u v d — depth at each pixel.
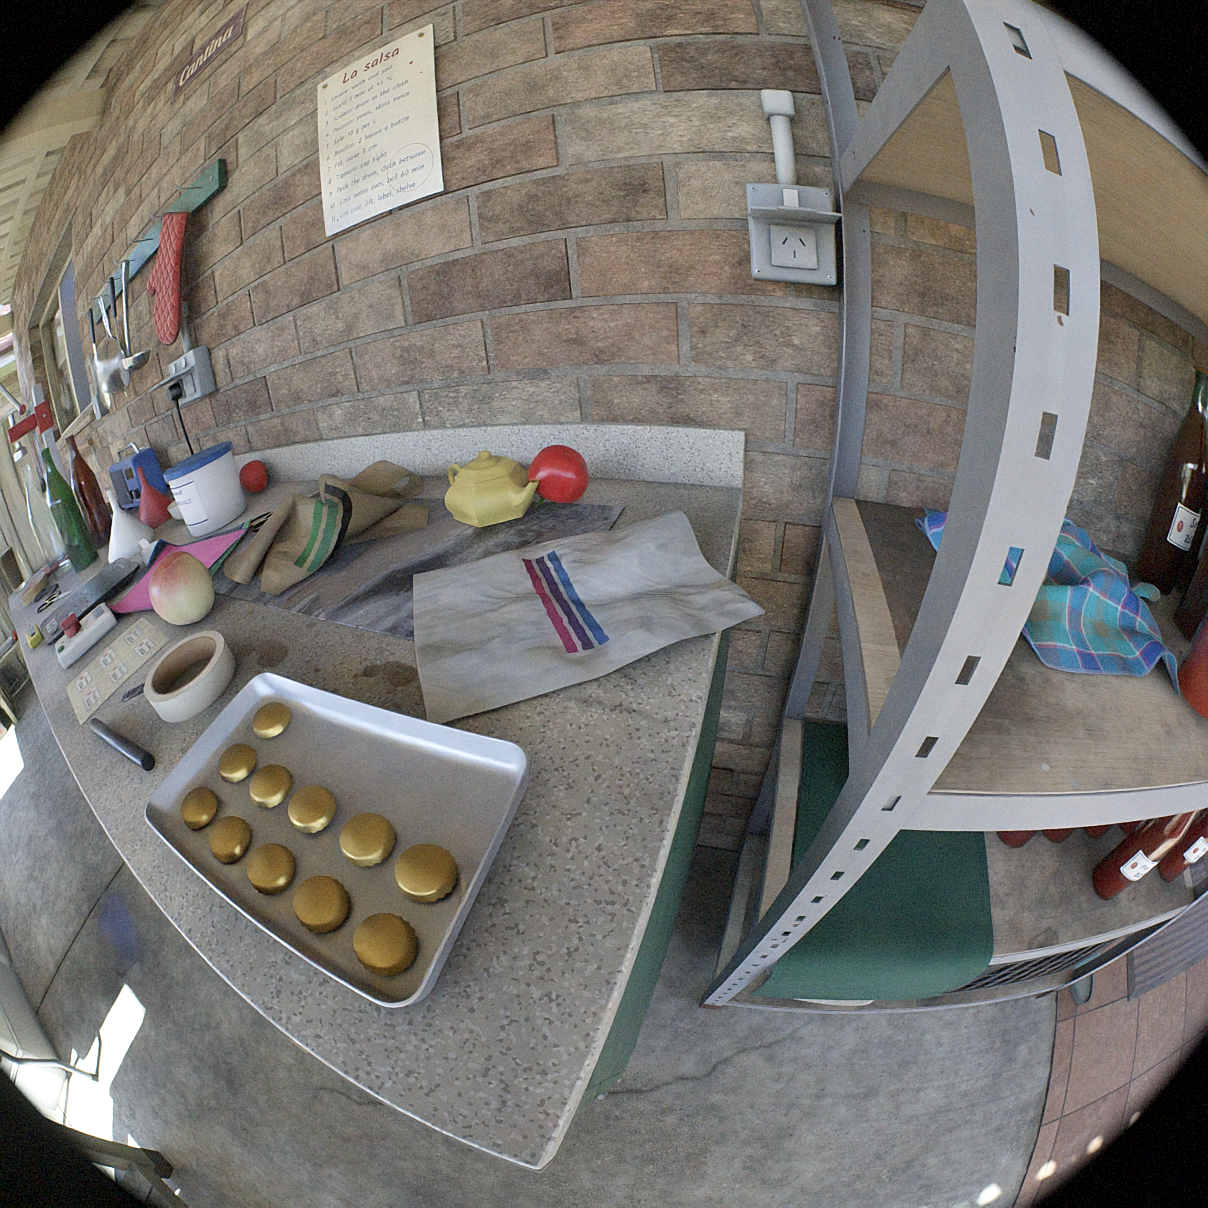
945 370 0.386
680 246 0.415
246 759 0.248
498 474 0.490
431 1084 0.114
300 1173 0.288
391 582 0.427
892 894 0.453
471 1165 0.418
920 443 0.444
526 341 0.532
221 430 0.797
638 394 0.533
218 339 0.656
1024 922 0.346
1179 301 0.139
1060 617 0.276
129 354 0.669
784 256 0.350
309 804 0.223
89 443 0.961
